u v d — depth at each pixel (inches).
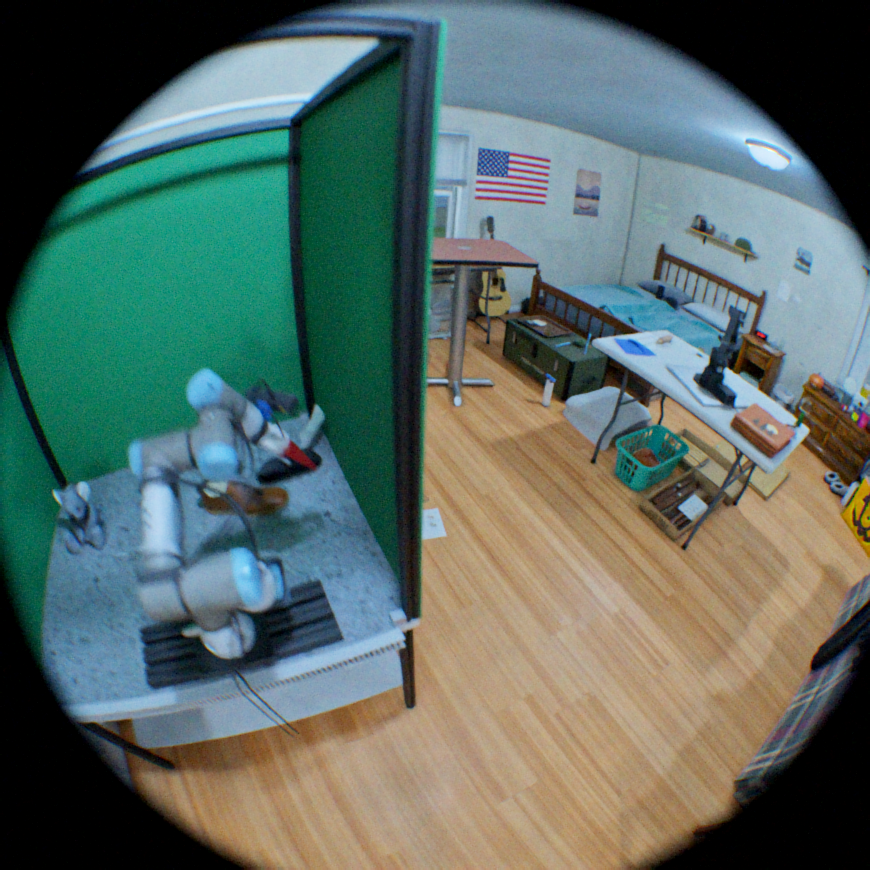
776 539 79.50
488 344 148.26
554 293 137.87
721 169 110.40
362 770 44.14
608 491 91.62
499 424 109.46
